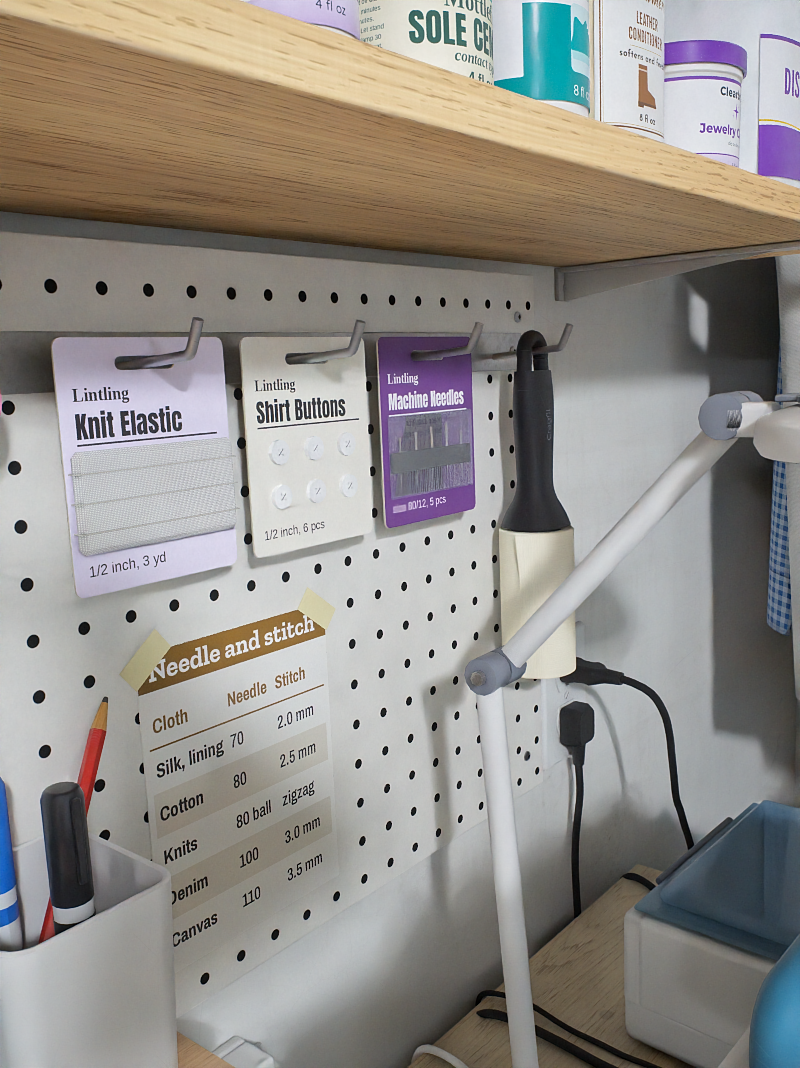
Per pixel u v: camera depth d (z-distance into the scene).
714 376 1.038
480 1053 0.682
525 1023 0.561
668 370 0.952
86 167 0.348
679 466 0.471
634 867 0.923
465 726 0.694
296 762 0.565
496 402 0.694
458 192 0.428
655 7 0.486
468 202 0.455
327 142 0.325
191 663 0.501
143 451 0.436
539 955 0.792
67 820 0.376
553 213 0.500
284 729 0.555
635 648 0.942
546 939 0.851
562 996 0.740
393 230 0.537
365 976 0.664
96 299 0.445
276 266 0.527
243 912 0.541
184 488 0.455
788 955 0.260
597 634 0.881
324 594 0.574
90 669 0.457
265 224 0.496
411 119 0.302
